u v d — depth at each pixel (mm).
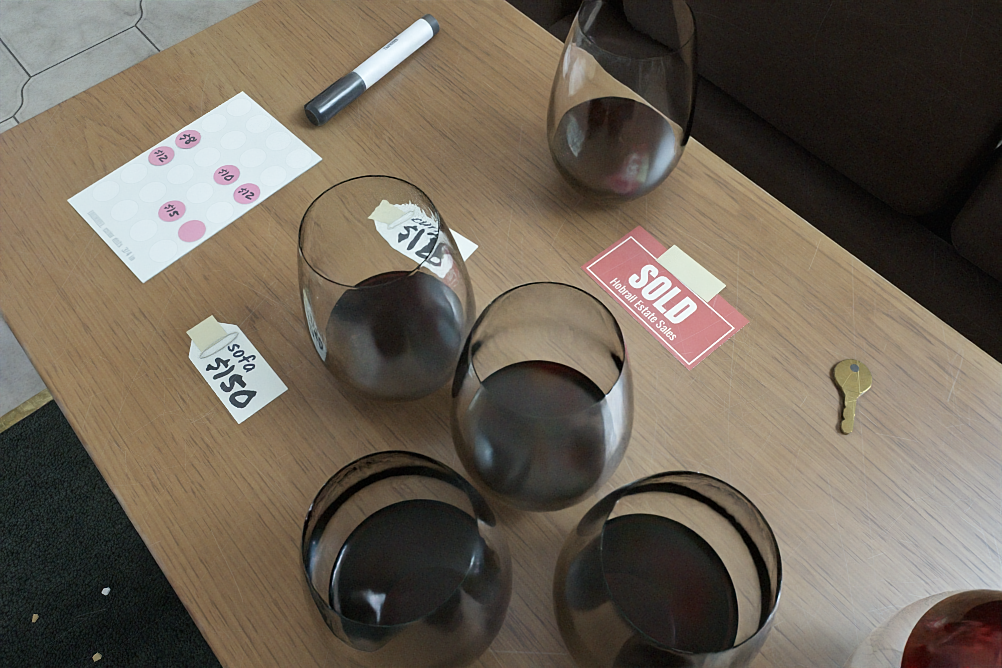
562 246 505
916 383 451
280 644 383
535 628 386
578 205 522
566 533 409
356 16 623
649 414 443
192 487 425
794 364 458
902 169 863
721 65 989
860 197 956
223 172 539
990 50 662
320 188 532
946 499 416
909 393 448
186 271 498
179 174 539
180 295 489
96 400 453
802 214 984
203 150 550
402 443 436
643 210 519
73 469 1207
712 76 1028
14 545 1148
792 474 424
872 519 411
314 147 552
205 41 610
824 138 932
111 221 519
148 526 414
